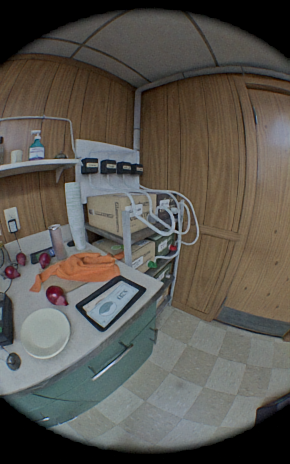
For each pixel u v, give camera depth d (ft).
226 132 1.850
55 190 1.922
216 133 1.983
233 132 1.763
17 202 1.382
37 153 1.202
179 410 0.837
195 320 3.455
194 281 3.345
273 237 1.939
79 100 1.546
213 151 2.174
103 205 1.852
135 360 1.519
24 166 1.033
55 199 1.966
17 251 1.451
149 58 1.144
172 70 1.541
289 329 1.579
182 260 3.417
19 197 1.394
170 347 2.640
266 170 1.706
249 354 1.806
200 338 2.799
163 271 3.200
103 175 2.559
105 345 0.705
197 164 2.480
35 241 1.729
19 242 1.473
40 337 0.535
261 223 2.069
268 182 1.756
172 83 1.927
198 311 3.467
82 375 0.602
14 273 1.029
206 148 2.237
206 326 3.168
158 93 2.264
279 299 1.926
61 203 2.084
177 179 2.876
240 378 1.225
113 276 1.359
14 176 1.221
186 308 3.740
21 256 1.324
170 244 3.151
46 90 0.907
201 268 3.116
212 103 1.714
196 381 1.556
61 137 1.661
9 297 0.766
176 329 3.209
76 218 1.765
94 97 1.747
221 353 2.170
